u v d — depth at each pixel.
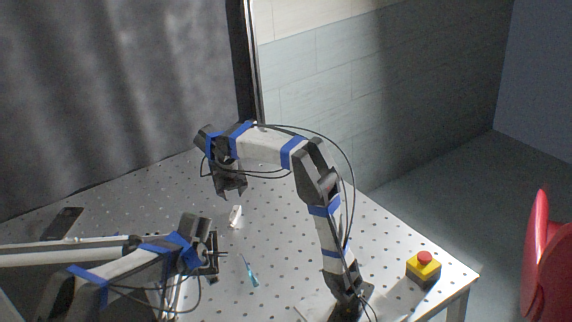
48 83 1.654
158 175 1.909
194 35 1.869
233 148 1.220
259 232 1.607
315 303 1.341
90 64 1.694
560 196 3.025
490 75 3.401
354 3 2.476
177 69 1.871
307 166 1.092
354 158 2.964
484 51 3.249
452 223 2.892
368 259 1.478
